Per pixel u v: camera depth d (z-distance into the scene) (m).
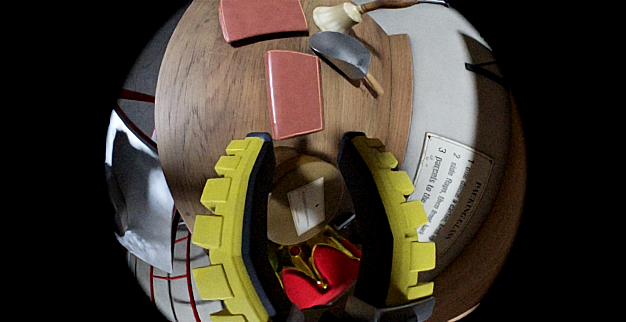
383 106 0.297
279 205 0.103
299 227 0.127
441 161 0.243
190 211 0.108
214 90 0.091
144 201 0.078
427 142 0.269
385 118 0.322
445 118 0.210
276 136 0.141
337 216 0.323
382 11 0.179
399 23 0.173
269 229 0.104
